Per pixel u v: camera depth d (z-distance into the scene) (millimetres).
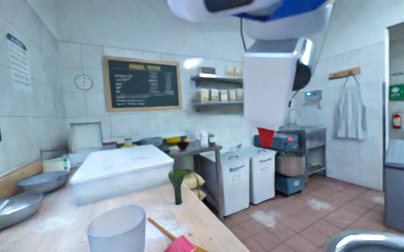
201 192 1775
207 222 493
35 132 1064
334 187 2501
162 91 2114
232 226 1780
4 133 784
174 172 628
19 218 527
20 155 888
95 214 569
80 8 1723
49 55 1401
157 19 2083
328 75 2780
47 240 457
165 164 773
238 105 2700
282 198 2280
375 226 1658
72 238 459
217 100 2239
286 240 1550
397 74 4530
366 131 2368
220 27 2513
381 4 2173
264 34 123
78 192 625
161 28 2108
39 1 1296
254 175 2078
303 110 3204
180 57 2232
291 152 2569
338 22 2600
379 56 2227
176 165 2235
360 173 2503
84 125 1463
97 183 653
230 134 2639
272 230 1687
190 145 1839
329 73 2744
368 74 2338
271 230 1688
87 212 584
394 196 1574
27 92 1006
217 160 1737
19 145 888
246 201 2035
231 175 1912
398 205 1556
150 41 2050
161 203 615
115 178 683
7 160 786
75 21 1706
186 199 633
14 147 845
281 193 2416
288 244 1501
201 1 86
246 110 141
